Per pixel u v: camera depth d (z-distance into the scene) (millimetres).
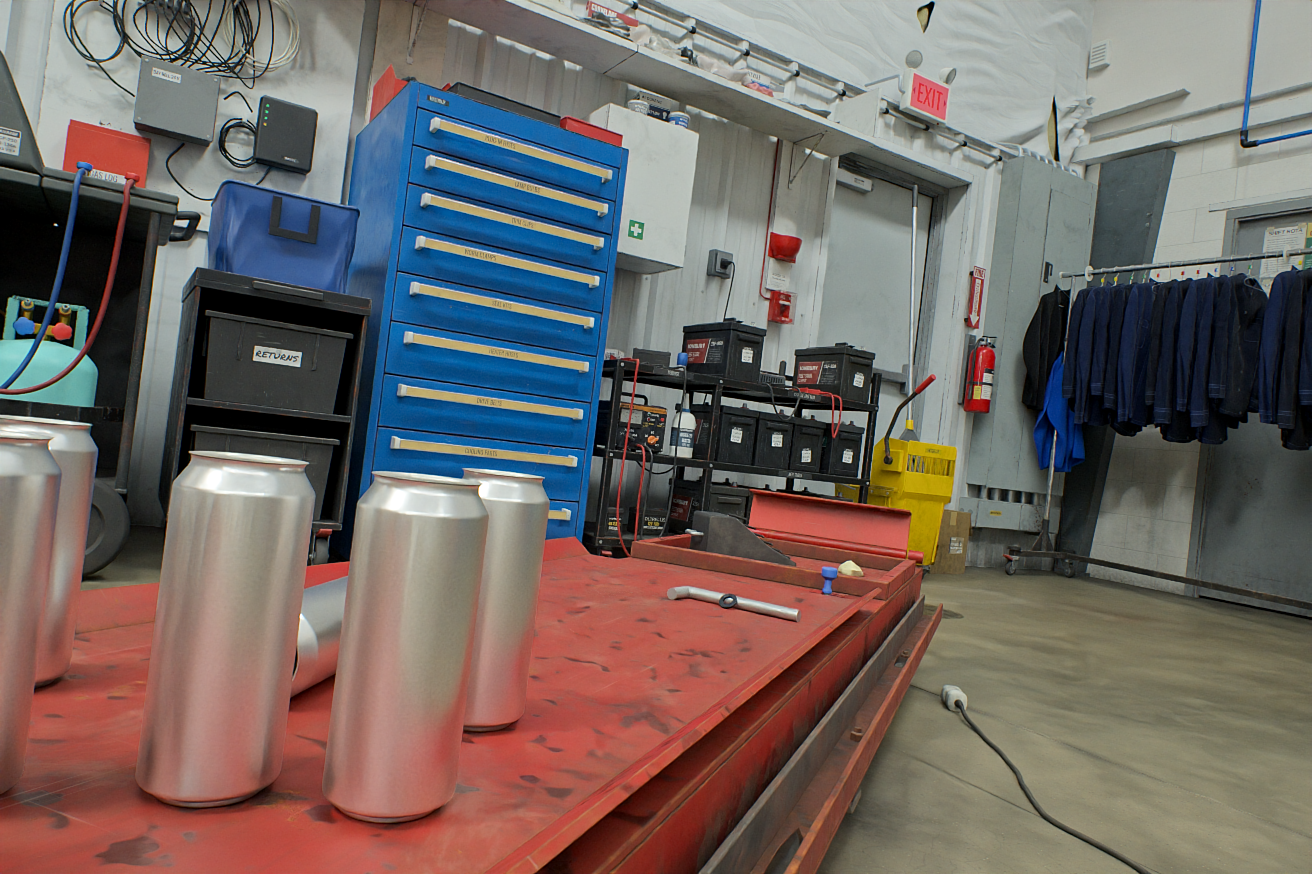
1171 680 2468
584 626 943
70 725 508
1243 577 4785
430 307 2729
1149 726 1921
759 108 3961
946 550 4594
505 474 630
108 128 2872
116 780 445
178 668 417
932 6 5197
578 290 2985
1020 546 5414
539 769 527
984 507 5034
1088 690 2210
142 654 658
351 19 3244
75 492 562
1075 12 5777
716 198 4166
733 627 1037
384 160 2841
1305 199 4692
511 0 3260
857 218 4897
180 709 417
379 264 2744
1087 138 5793
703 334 3479
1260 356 4068
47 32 2812
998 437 5071
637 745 589
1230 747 1828
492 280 2827
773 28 4516
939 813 1272
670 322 4069
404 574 425
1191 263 4592
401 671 425
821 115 4109
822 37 4675
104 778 445
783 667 763
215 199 2599
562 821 429
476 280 2800
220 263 2407
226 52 3040
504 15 3364
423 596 428
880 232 4991
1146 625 3546
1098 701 2102
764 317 4313
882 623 1479
